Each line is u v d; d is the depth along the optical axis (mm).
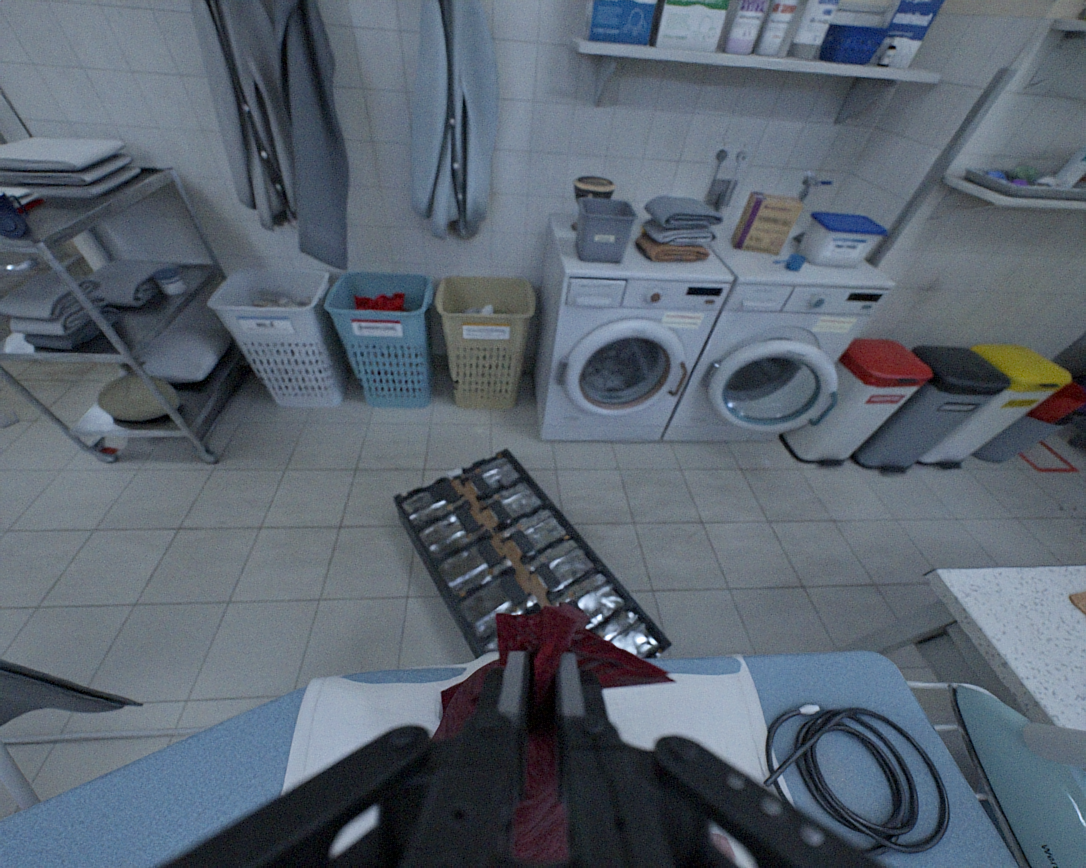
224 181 1613
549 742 124
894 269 1620
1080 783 411
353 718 449
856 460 2034
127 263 1678
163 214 1687
